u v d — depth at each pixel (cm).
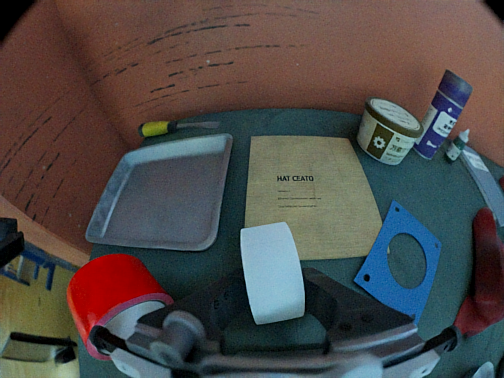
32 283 87.1
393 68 21.5
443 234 17.8
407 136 18.3
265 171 24.5
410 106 28.3
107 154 35.1
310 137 28.0
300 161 25.1
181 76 27.5
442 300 13.4
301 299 10.3
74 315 7.1
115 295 9.0
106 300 8.3
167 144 26.2
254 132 30.1
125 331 12.8
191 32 19.1
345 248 18.3
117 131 37.2
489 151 26.1
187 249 16.8
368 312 6.3
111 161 37.1
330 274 17.5
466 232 17.1
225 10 15.8
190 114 36.7
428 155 24.8
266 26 19.2
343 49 21.3
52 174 18.7
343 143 27.0
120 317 13.9
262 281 10.2
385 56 19.8
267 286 10.2
